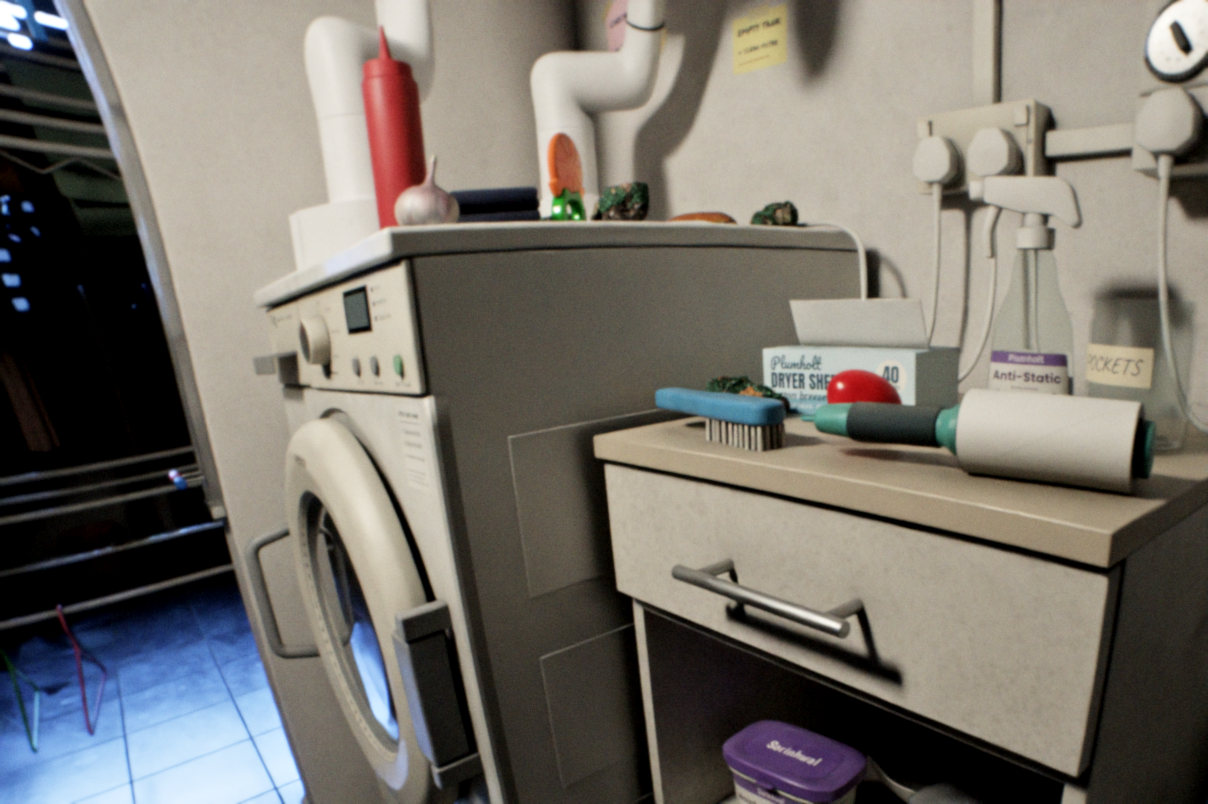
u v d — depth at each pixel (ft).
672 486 2.074
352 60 2.445
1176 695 1.814
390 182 2.128
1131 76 2.083
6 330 5.636
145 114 2.757
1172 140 1.779
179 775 5.315
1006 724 1.498
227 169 2.994
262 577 3.181
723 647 2.785
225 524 3.653
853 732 3.415
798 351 2.379
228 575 10.016
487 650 2.271
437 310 1.893
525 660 2.374
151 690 6.699
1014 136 2.306
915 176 2.541
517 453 2.166
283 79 3.035
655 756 2.712
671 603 2.243
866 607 1.688
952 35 2.442
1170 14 1.738
